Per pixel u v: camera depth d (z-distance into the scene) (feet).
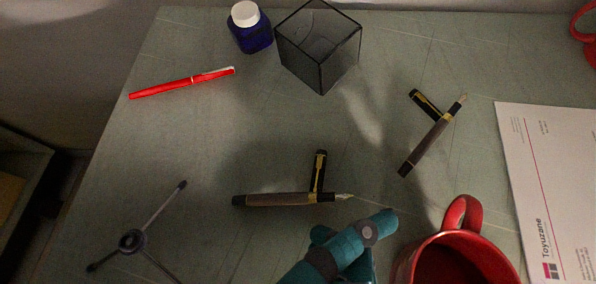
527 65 1.445
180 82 1.365
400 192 1.147
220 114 1.319
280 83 1.400
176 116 1.315
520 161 1.197
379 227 0.682
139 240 0.917
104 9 1.806
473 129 1.278
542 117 1.294
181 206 1.125
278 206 1.123
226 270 1.019
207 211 1.115
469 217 0.847
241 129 1.283
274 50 1.499
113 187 1.161
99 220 1.101
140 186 1.163
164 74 1.429
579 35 1.459
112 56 2.208
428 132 1.211
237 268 1.022
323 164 1.162
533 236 1.059
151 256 0.939
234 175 1.183
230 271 1.017
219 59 1.472
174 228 1.086
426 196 1.139
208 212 1.113
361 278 0.613
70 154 4.077
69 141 3.767
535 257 1.026
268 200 1.080
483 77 1.412
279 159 1.215
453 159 1.211
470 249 0.889
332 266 0.599
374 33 1.553
